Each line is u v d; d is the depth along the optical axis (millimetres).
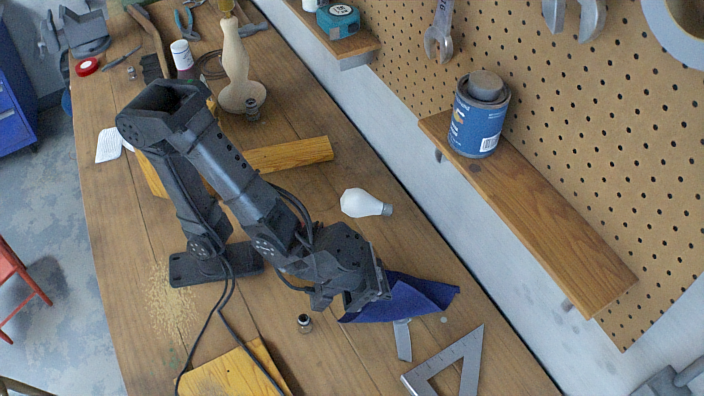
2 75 1930
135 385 767
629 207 497
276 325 856
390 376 800
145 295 883
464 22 639
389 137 1059
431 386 789
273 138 1161
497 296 889
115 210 1013
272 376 779
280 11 1403
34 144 2361
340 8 881
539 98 568
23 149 2425
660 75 398
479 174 614
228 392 757
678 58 319
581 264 529
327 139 1133
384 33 850
